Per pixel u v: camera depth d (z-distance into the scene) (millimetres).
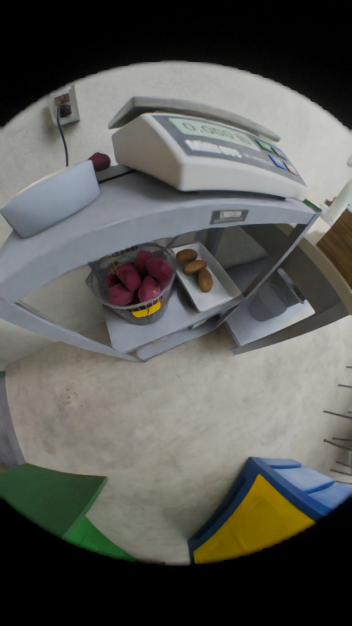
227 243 862
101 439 687
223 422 776
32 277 88
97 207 108
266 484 347
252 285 500
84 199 102
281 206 139
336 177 377
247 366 950
